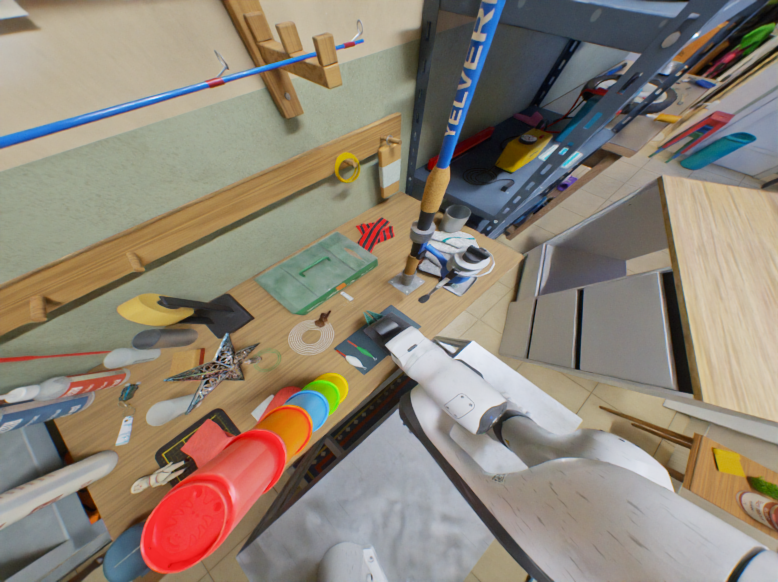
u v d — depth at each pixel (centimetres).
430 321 52.9
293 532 48.5
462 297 55.9
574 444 31.6
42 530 35.0
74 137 22.0
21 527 35.1
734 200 70.6
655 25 22.8
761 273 58.0
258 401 45.0
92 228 28.8
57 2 16.5
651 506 11.8
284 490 64.1
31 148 20.9
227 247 46.0
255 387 46.2
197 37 22.0
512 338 122.1
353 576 41.8
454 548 47.3
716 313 52.8
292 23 20.4
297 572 45.7
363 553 46.1
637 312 64.1
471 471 19.6
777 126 174.4
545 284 121.6
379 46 33.7
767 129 178.2
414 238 28.2
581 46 76.2
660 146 219.5
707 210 68.5
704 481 71.8
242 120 30.0
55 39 17.6
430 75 44.4
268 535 48.3
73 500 38.1
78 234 28.4
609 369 64.6
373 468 53.6
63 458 67.7
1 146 14.5
